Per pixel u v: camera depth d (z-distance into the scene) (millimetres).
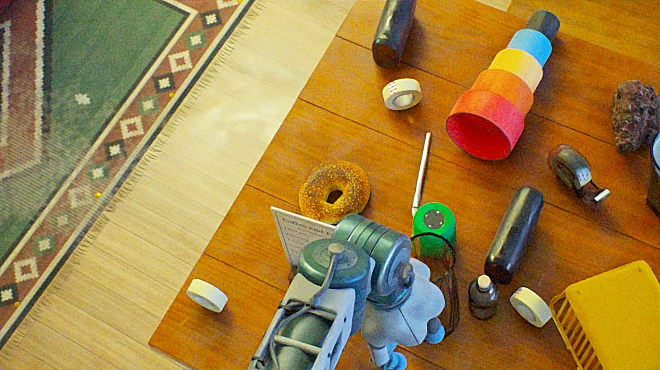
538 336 1607
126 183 2615
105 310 2491
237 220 1728
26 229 2587
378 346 1366
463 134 1734
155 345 1657
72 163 2647
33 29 2816
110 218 2584
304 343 1105
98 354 2450
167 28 2780
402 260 1237
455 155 1738
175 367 2420
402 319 1336
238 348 1643
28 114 2715
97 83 2733
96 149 2657
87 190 2614
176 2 2809
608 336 1514
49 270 2539
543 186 1702
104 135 2671
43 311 2505
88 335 2470
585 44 1796
